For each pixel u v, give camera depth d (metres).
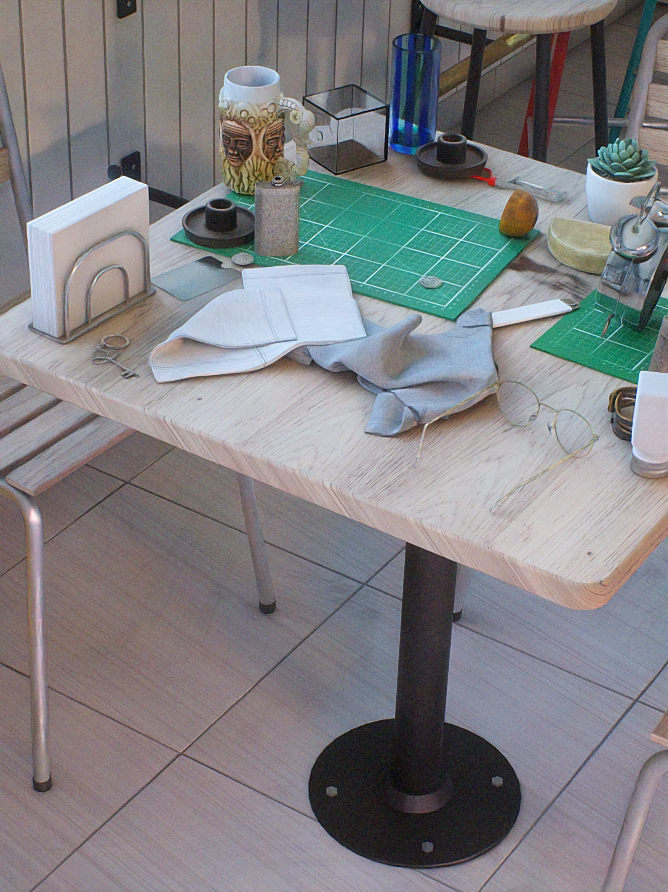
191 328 2.052
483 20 2.857
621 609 2.910
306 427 1.943
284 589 2.925
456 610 2.864
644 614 2.901
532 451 1.920
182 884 2.427
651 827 2.534
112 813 2.526
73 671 2.755
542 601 2.920
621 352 2.077
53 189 3.174
